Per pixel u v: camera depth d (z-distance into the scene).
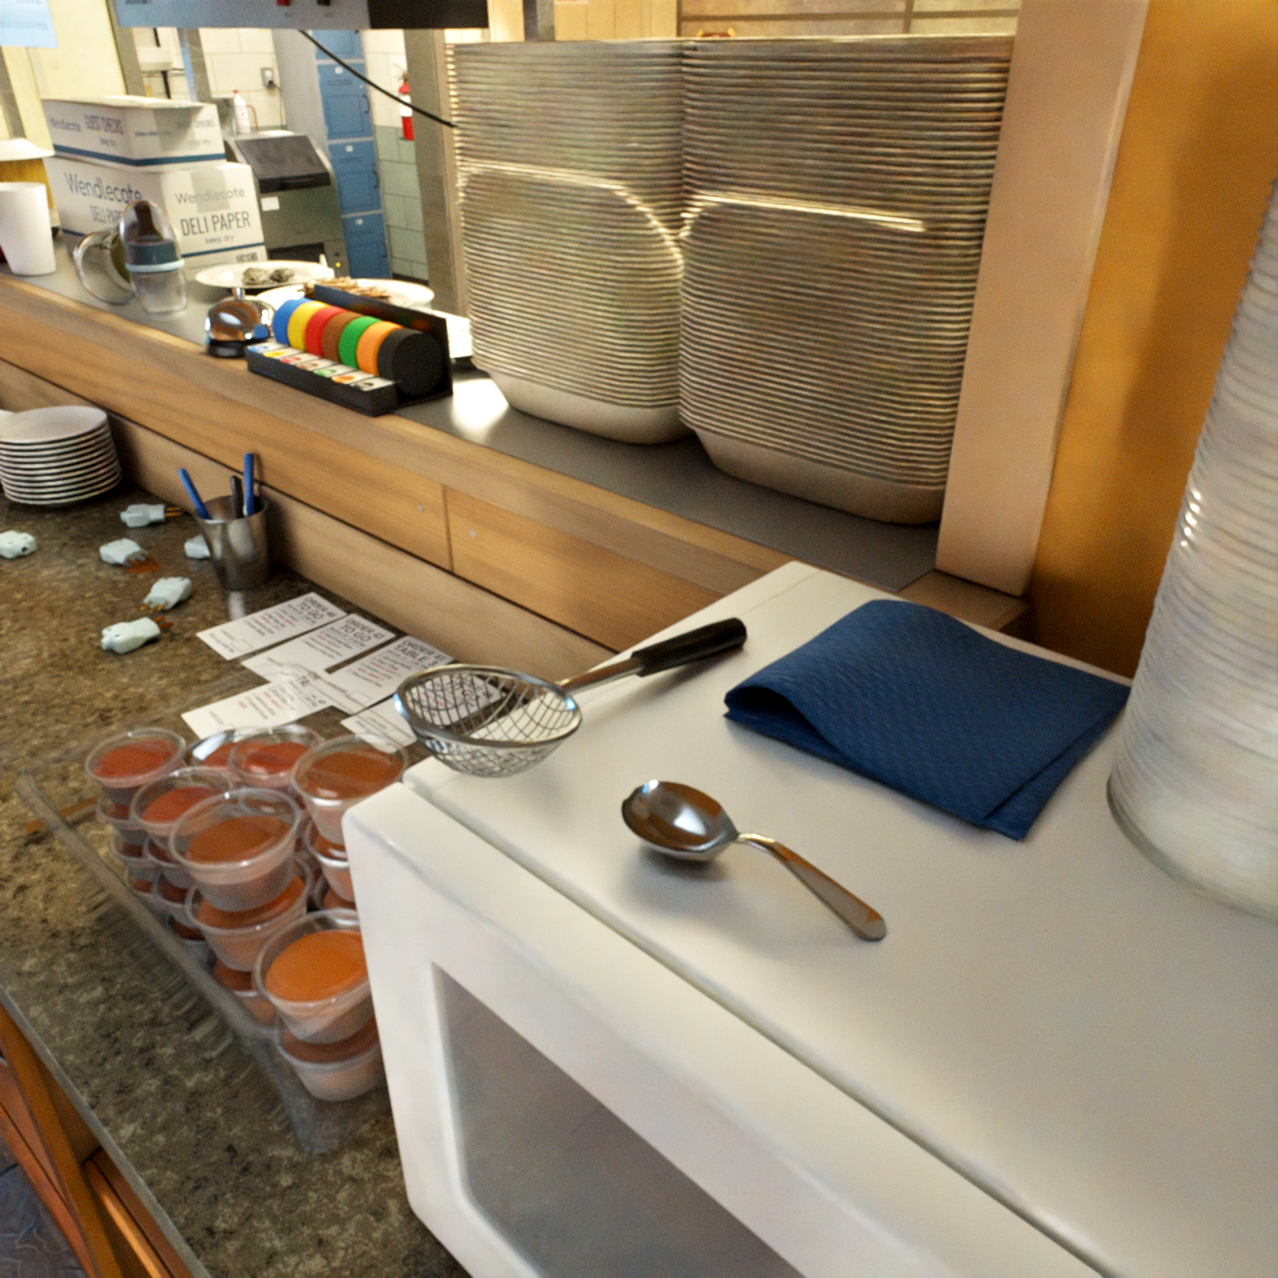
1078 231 0.538
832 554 0.690
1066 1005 0.355
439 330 0.970
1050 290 0.558
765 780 0.460
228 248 1.468
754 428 0.753
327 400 0.986
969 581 0.658
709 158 0.696
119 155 1.406
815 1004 0.355
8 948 0.773
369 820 0.442
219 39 6.484
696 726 0.496
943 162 0.593
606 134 0.747
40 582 1.279
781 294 0.690
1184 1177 0.303
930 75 0.578
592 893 0.401
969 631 0.554
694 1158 0.348
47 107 1.514
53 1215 1.487
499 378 0.931
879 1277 0.300
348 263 7.098
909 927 0.385
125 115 1.353
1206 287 0.520
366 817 0.444
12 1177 1.707
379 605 1.180
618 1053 0.357
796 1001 0.357
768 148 0.660
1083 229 0.536
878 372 0.664
